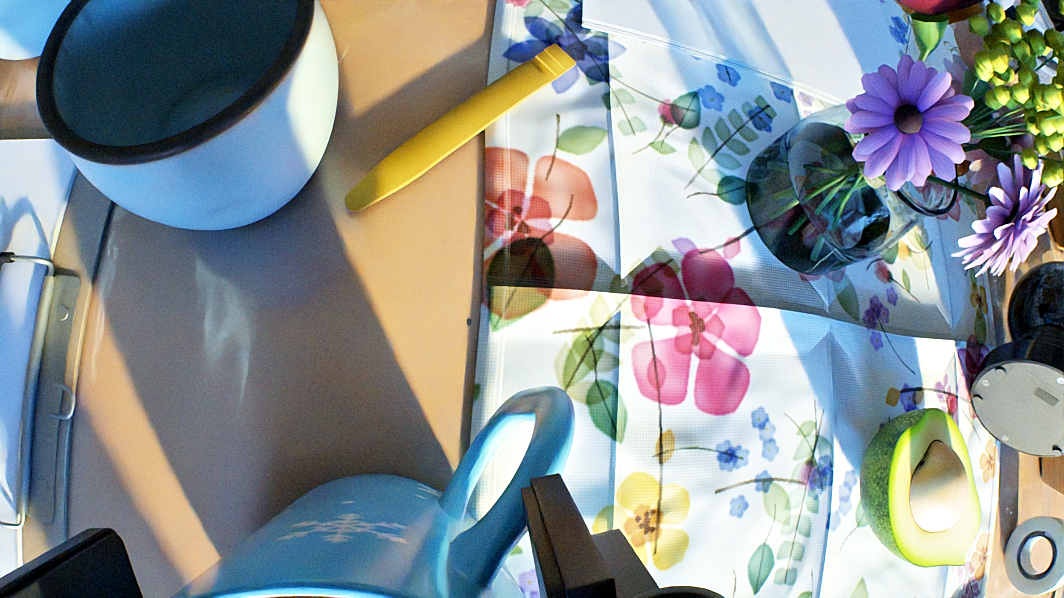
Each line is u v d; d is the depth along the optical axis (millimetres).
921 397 233
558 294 205
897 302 240
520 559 184
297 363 185
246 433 178
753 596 197
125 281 178
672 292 215
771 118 244
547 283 205
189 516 168
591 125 223
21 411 155
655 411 204
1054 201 291
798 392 218
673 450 203
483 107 211
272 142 131
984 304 257
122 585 78
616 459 198
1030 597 233
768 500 206
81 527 158
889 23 291
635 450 200
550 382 198
